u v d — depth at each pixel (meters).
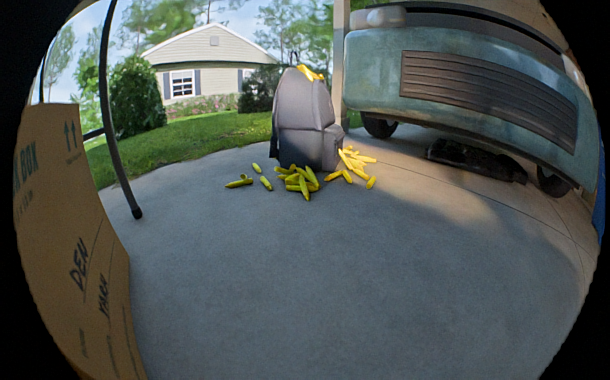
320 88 0.586
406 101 0.609
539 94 0.213
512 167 0.685
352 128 1.789
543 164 0.331
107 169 0.675
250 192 0.515
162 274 0.234
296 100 0.553
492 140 0.501
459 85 0.441
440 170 0.751
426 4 0.409
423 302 0.209
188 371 0.113
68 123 0.086
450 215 0.413
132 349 0.095
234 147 1.018
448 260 0.276
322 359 0.153
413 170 0.725
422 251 0.306
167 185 0.546
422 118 0.613
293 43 29.717
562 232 0.225
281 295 0.235
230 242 0.327
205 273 0.255
